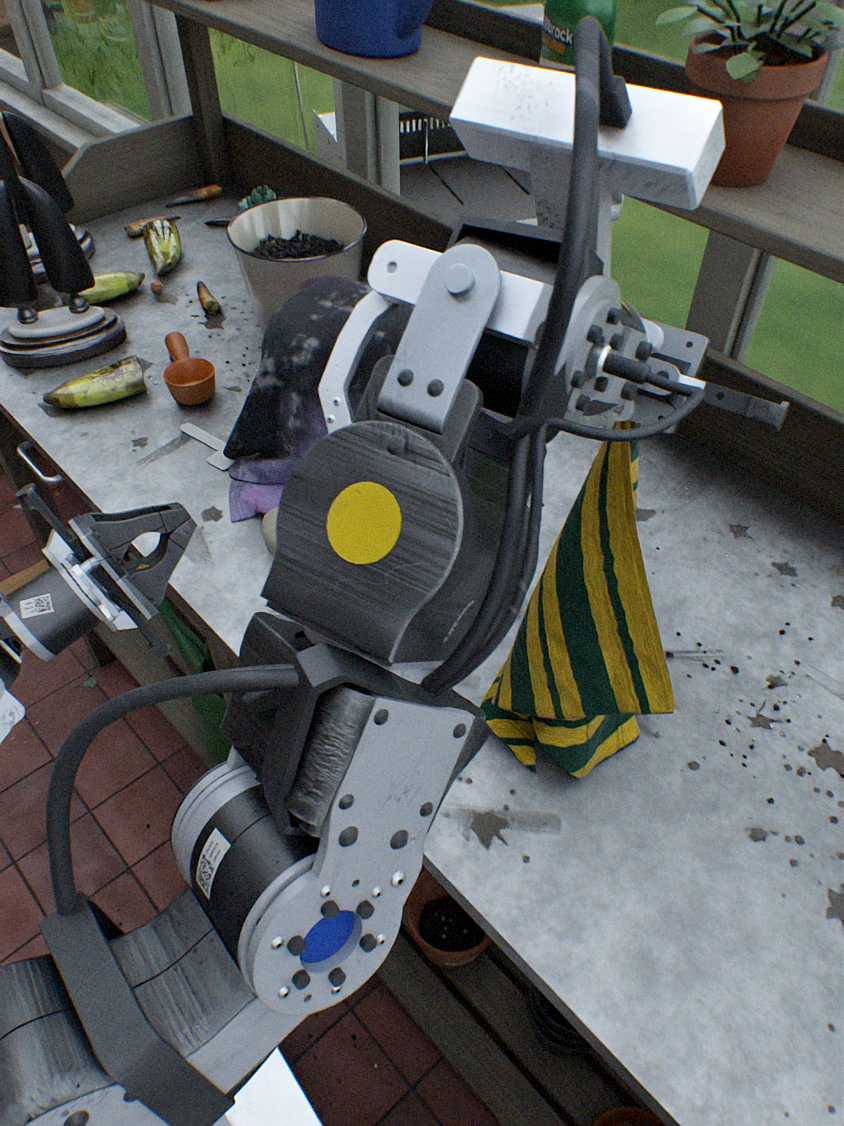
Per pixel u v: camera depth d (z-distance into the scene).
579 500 0.550
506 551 0.276
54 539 0.624
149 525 0.651
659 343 0.378
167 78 1.647
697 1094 0.536
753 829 0.657
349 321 0.296
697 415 0.954
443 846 0.649
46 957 0.302
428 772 0.290
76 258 1.040
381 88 0.862
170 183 1.421
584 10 0.723
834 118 0.700
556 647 0.608
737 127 0.640
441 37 0.947
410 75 0.861
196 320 1.161
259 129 1.339
